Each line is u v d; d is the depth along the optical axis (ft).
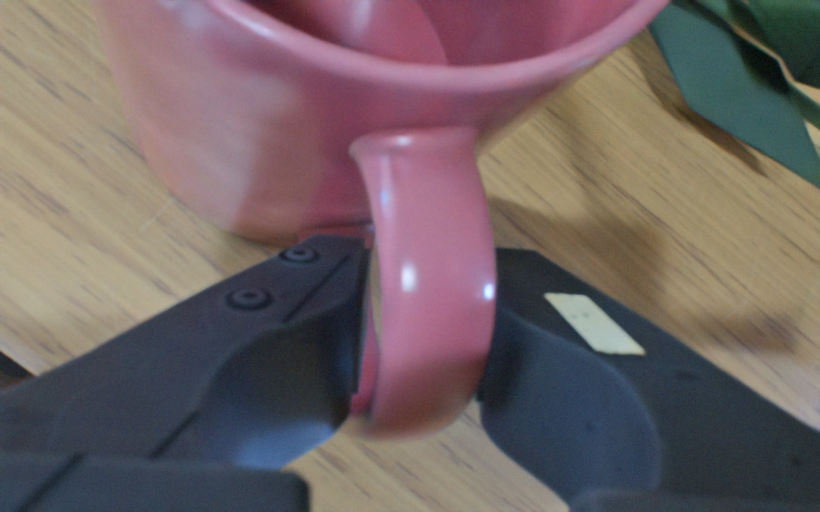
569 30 0.373
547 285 0.326
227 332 0.265
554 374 0.287
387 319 0.269
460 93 0.238
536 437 0.304
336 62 0.223
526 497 0.545
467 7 0.528
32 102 0.497
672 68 0.552
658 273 0.616
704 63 0.528
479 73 0.236
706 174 0.650
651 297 0.609
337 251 0.346
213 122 0.308
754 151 0.670
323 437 0.318
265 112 0.273
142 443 0.204
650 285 0.611
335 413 0.320
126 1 0.256
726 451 0.220
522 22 0.453
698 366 0.267
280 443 0.299
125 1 0.256
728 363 0.619
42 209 0.486
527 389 0.300
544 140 0.608
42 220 0.485
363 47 0.562
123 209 0.501
